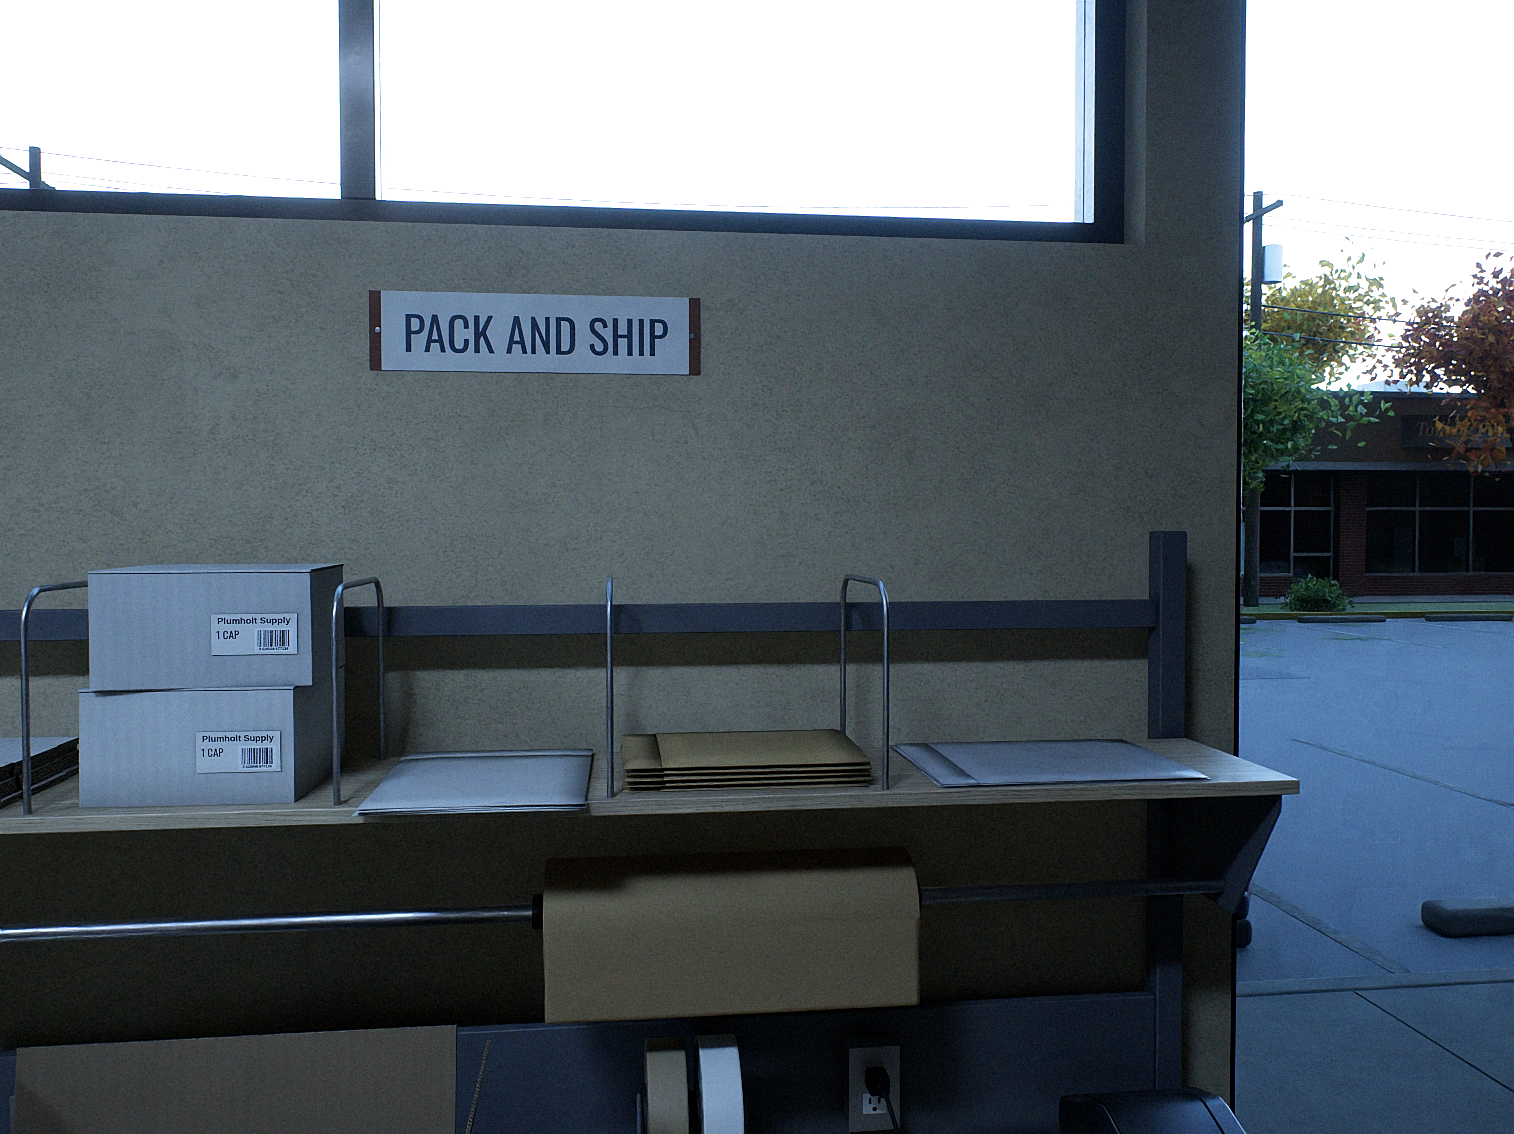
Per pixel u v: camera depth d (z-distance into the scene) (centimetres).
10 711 154.5
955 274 168.6
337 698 125.9
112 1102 122.4
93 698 125.4
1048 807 172.5
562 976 135.2
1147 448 172.9
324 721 139.2
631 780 132.0
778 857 143.9
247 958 159.1
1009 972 172.5
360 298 158.5
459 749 161.8
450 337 159.9
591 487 163.0
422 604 160.6
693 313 163.9
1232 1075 184.8
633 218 169.6
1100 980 174.3
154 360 155.5
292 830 159.4
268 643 127.4
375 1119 125.4
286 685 127.9
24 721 122.0
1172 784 136.7
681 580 164.9
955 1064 164.1
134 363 155.2
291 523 158.2
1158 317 172.5
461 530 161.0
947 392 168.9
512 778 135.8
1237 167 173.4
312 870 159.8
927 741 170.0
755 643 166.5
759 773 134.7
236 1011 159.1
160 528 156.2
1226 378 174.1
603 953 135.8
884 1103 158.3
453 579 161.1
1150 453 173.0
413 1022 162.1
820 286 166.2
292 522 158.2
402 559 160.2
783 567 166.7
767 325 165.4
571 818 164.0
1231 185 173.4
